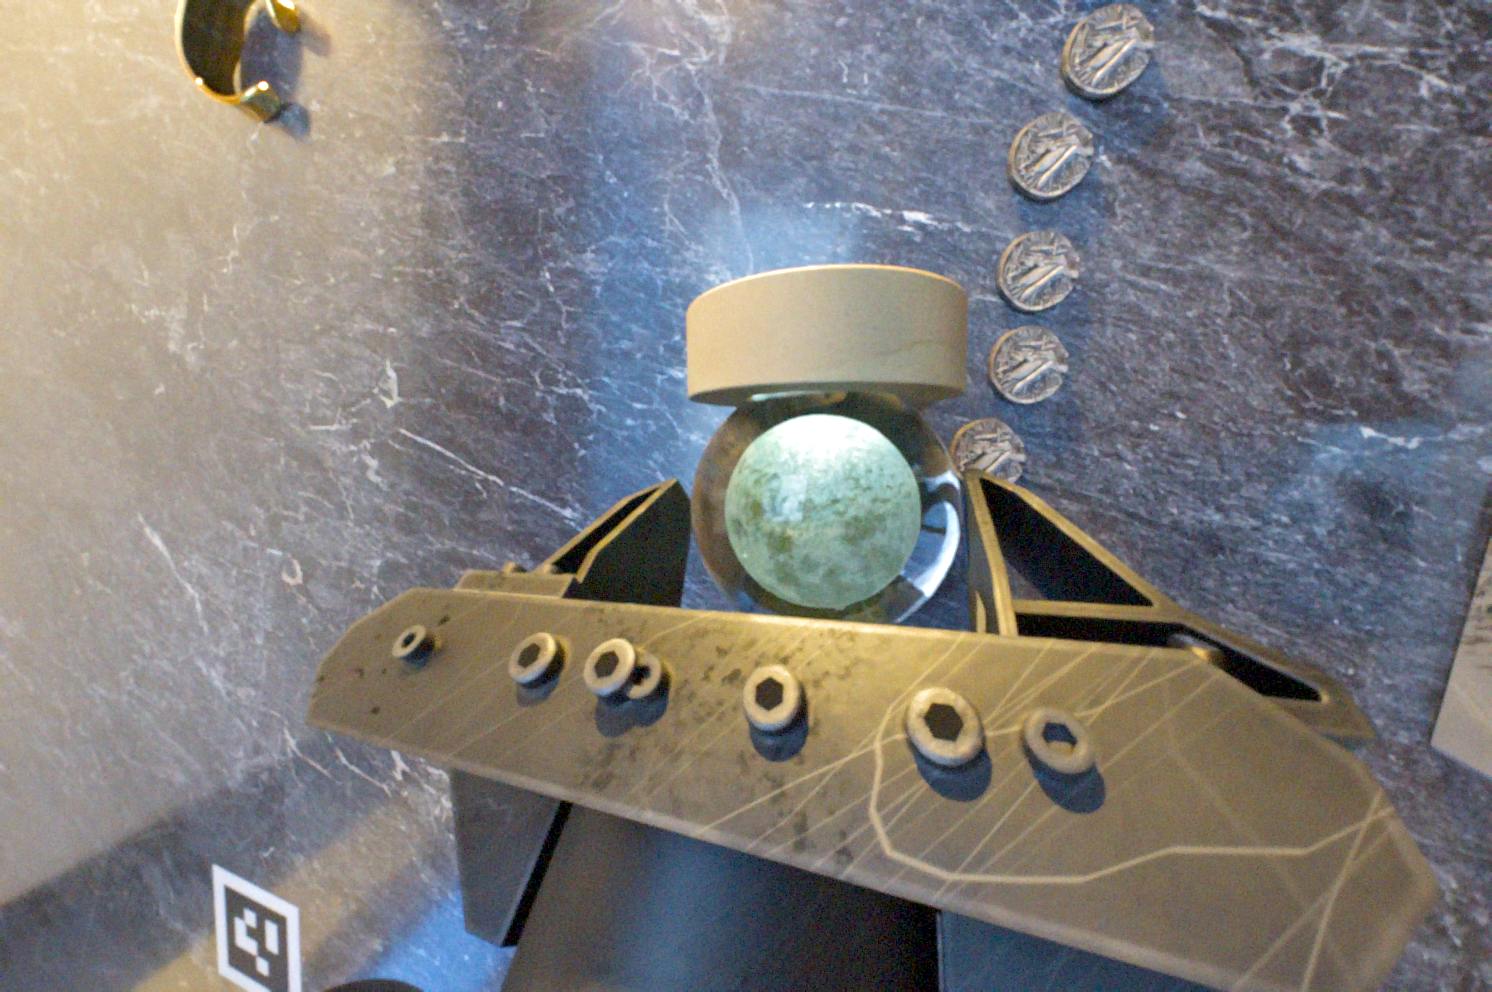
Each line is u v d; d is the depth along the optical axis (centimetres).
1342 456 13.3
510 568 7.4
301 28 23.3
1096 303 14.7
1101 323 14.7
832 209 16.8
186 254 27.3
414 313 22.7
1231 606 14.3
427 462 23.2
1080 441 15.1
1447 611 12.9
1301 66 12.9
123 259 29.1
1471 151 12.1
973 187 15.4
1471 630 12.6
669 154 18.4
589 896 5.1
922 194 15.9
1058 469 15.4
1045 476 15.5
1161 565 14.8
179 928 33.5
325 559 26.0
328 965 28.8
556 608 6.0
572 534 21.1
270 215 25.0
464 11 20.5
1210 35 13.4
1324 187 13.0
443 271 22.0
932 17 15.4
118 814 34.7
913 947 5.1
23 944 41.2
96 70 28.4
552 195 20.0
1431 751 13.3
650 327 19.2
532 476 21.5
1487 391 12.4
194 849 32.1
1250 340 13.7
